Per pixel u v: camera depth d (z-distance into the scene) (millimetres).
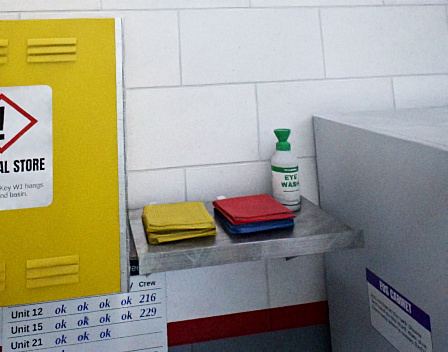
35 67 887
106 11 1225
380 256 979
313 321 1202
